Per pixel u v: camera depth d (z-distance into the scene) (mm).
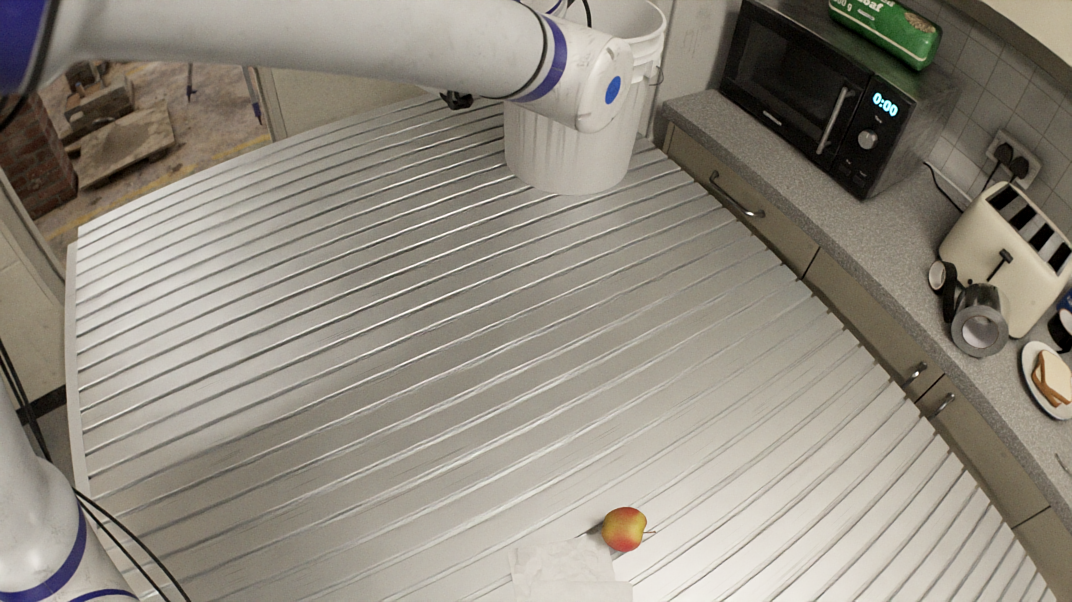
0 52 120
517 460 793
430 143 1232
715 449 812
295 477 753
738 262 1060
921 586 660
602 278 1014
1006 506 863
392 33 289
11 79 136
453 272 1007
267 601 638
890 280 1002
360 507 746
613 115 541
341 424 812
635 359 906
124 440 756
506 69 401
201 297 950
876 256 1042
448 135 1253
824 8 1200
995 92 1016
